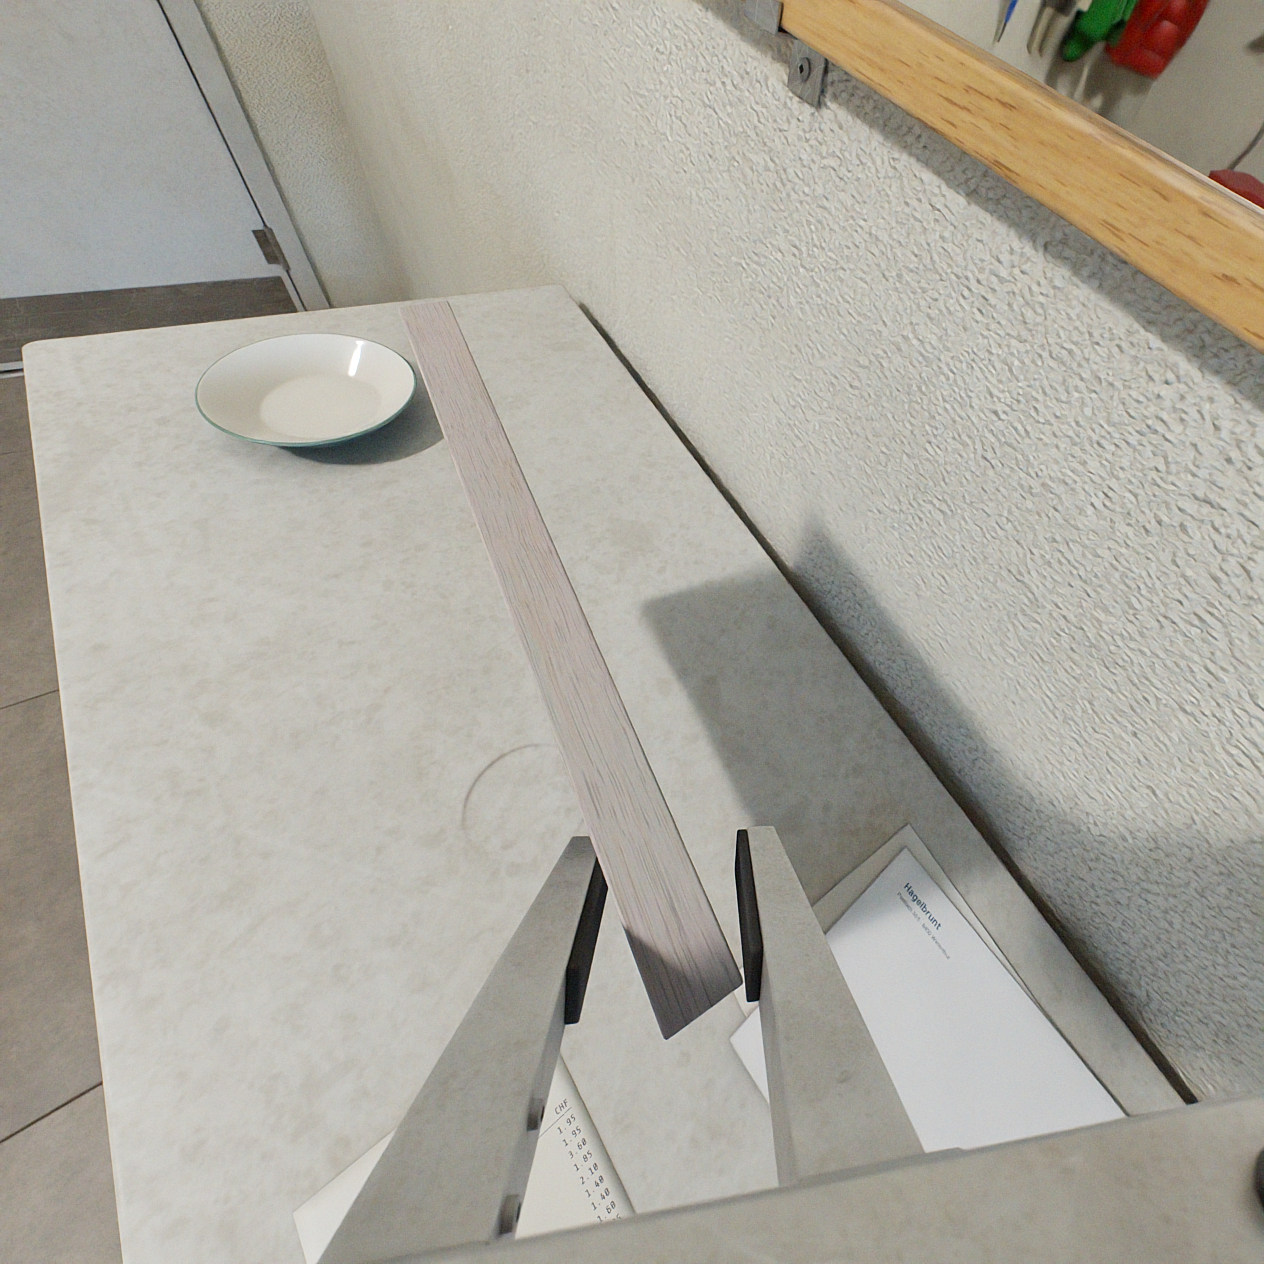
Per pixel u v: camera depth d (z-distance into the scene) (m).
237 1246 0.185
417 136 0.833
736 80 0.284
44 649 0.974
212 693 0.274
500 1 0.460
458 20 0.545
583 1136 0.218
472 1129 0.061
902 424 0.280
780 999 0.080
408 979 0.232
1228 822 0.220
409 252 1.267
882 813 0.318
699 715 0.326
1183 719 0.219
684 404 0.461
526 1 0.426
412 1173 0.057
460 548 0.351
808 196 0.274
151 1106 0.198
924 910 0.290
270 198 1.288
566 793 0.286
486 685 0.307
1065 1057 0.268
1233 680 0.199
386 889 0.247
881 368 0.277
